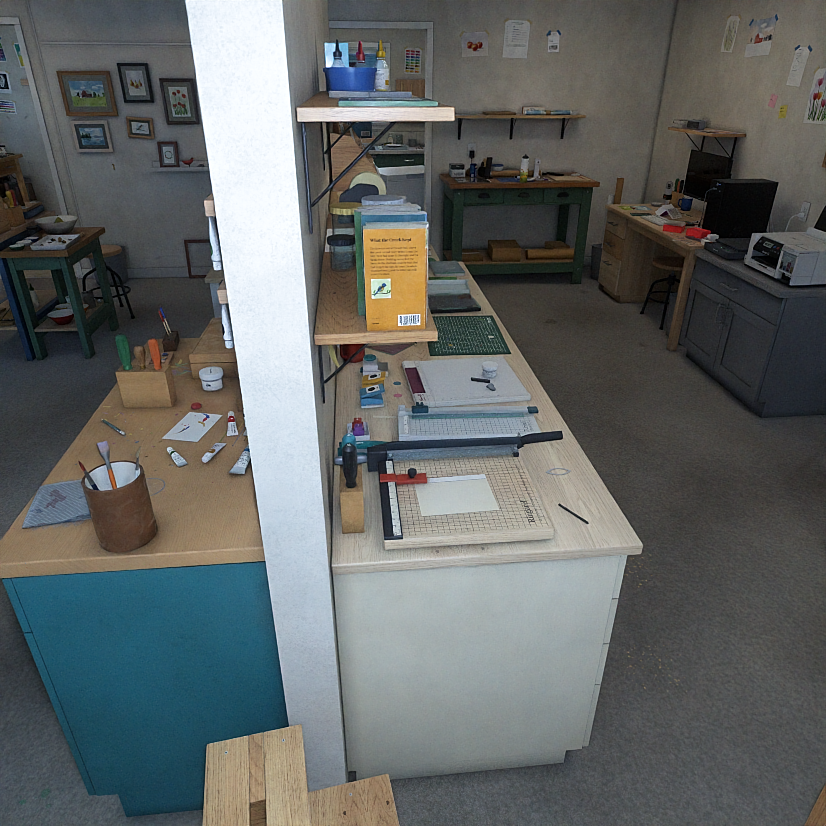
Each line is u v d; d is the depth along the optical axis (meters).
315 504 1.181
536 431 1.778
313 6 1.742
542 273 6.180
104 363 4.220
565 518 1.461
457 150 5.793
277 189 0.915
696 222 4.720
